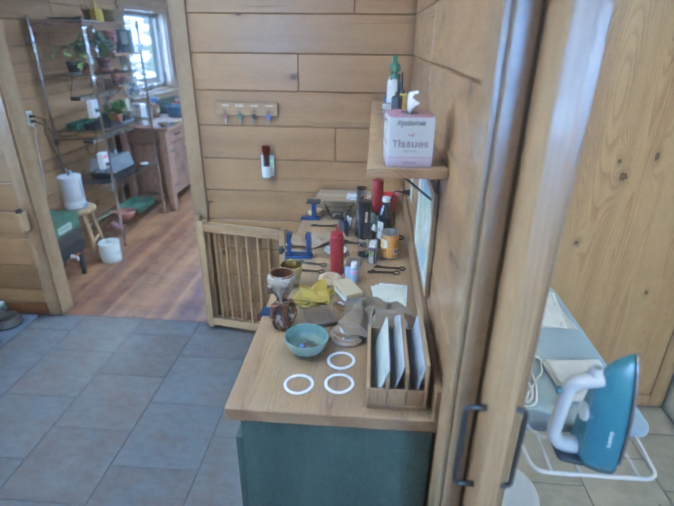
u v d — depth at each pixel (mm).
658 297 2206
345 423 1165
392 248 1959
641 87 1844
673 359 2329
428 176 1161
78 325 3109
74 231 3584
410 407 1170
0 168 2821
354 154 2629
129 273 3801
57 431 2272
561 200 752
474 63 911
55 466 2087
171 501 1935
